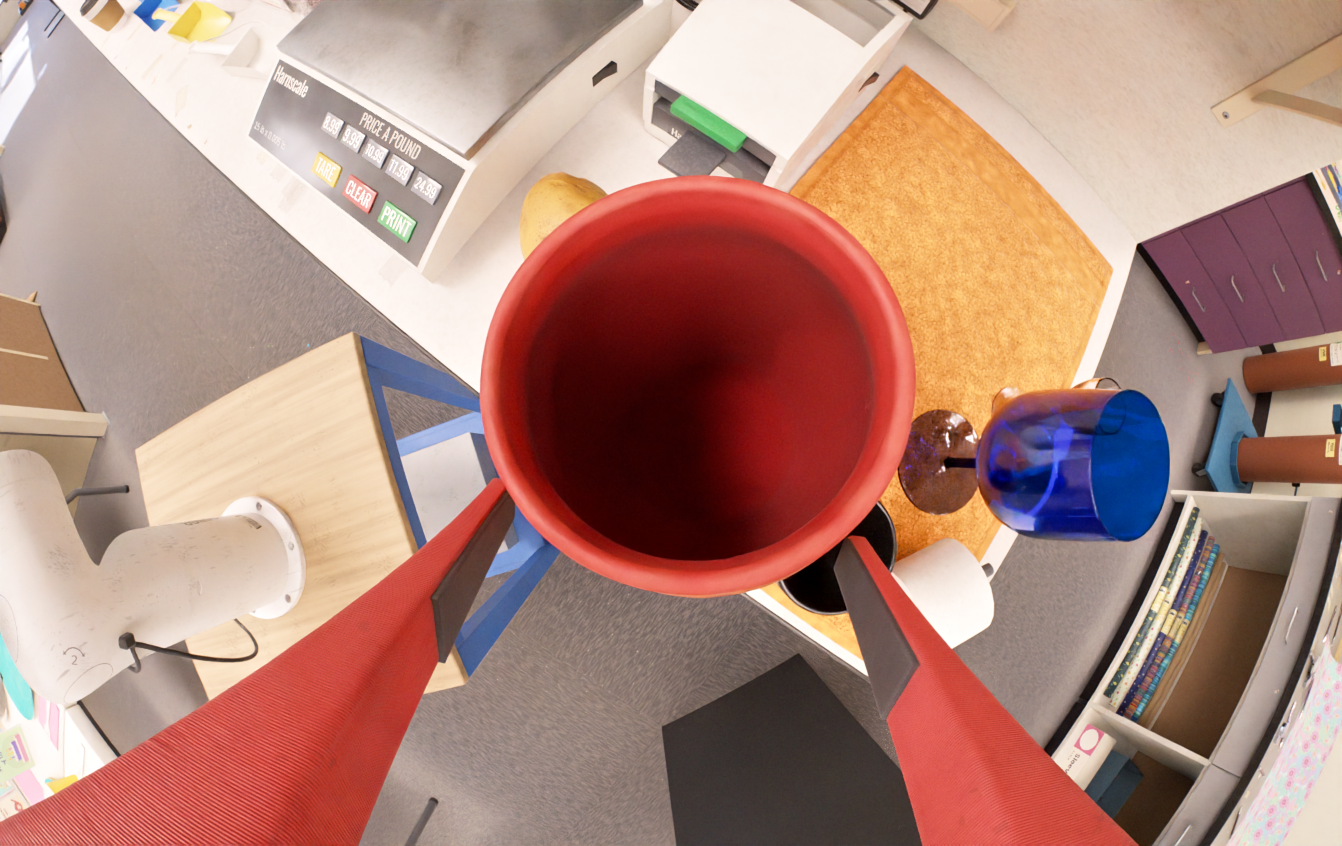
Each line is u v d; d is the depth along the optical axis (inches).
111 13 11.39
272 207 14.48
